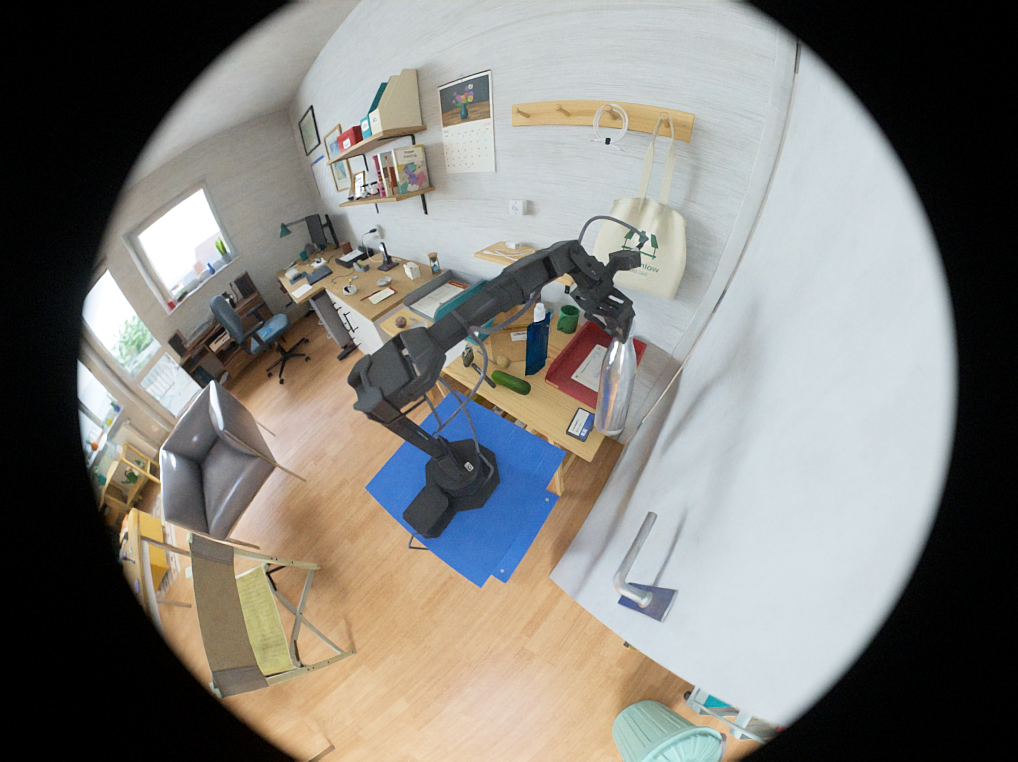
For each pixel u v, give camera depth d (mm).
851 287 93
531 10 226
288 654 325
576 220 756
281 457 1308
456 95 568
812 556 65
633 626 201
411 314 1111
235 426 788
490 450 674
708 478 285
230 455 804
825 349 129
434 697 528
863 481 52
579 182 649
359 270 1461
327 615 724
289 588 761
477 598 905
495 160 737
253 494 845
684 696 420
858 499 50
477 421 744
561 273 331
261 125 845
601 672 623
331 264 1727
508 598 909
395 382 270
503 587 945
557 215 783
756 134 247
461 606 874
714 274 573
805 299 177
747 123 243
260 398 1651
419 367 276
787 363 196
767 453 178
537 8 216
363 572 930
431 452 438
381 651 659
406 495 592
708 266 580
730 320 474
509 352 923
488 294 318
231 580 333
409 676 591
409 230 1323
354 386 292
